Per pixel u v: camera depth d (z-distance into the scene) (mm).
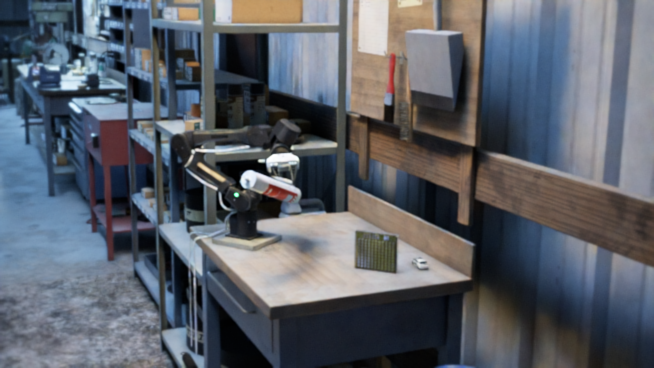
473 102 2300
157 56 3690
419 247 2645
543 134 2436
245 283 2327
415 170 2699
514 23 2496
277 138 2594
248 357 3253
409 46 2484
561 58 2303
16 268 5152
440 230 2518
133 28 5931
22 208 6641
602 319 2259
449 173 2507
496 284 2674
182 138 2685
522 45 2460
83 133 6319
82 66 9414
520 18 2459
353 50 2985
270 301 2180
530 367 2586
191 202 3651
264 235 2734
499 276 2663
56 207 6687
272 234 2747
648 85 2016
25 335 4128
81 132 6421
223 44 4594
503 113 2572
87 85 7143
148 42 5991
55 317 4368
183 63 4113
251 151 3005
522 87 2474
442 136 2464
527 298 2546
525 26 2440
